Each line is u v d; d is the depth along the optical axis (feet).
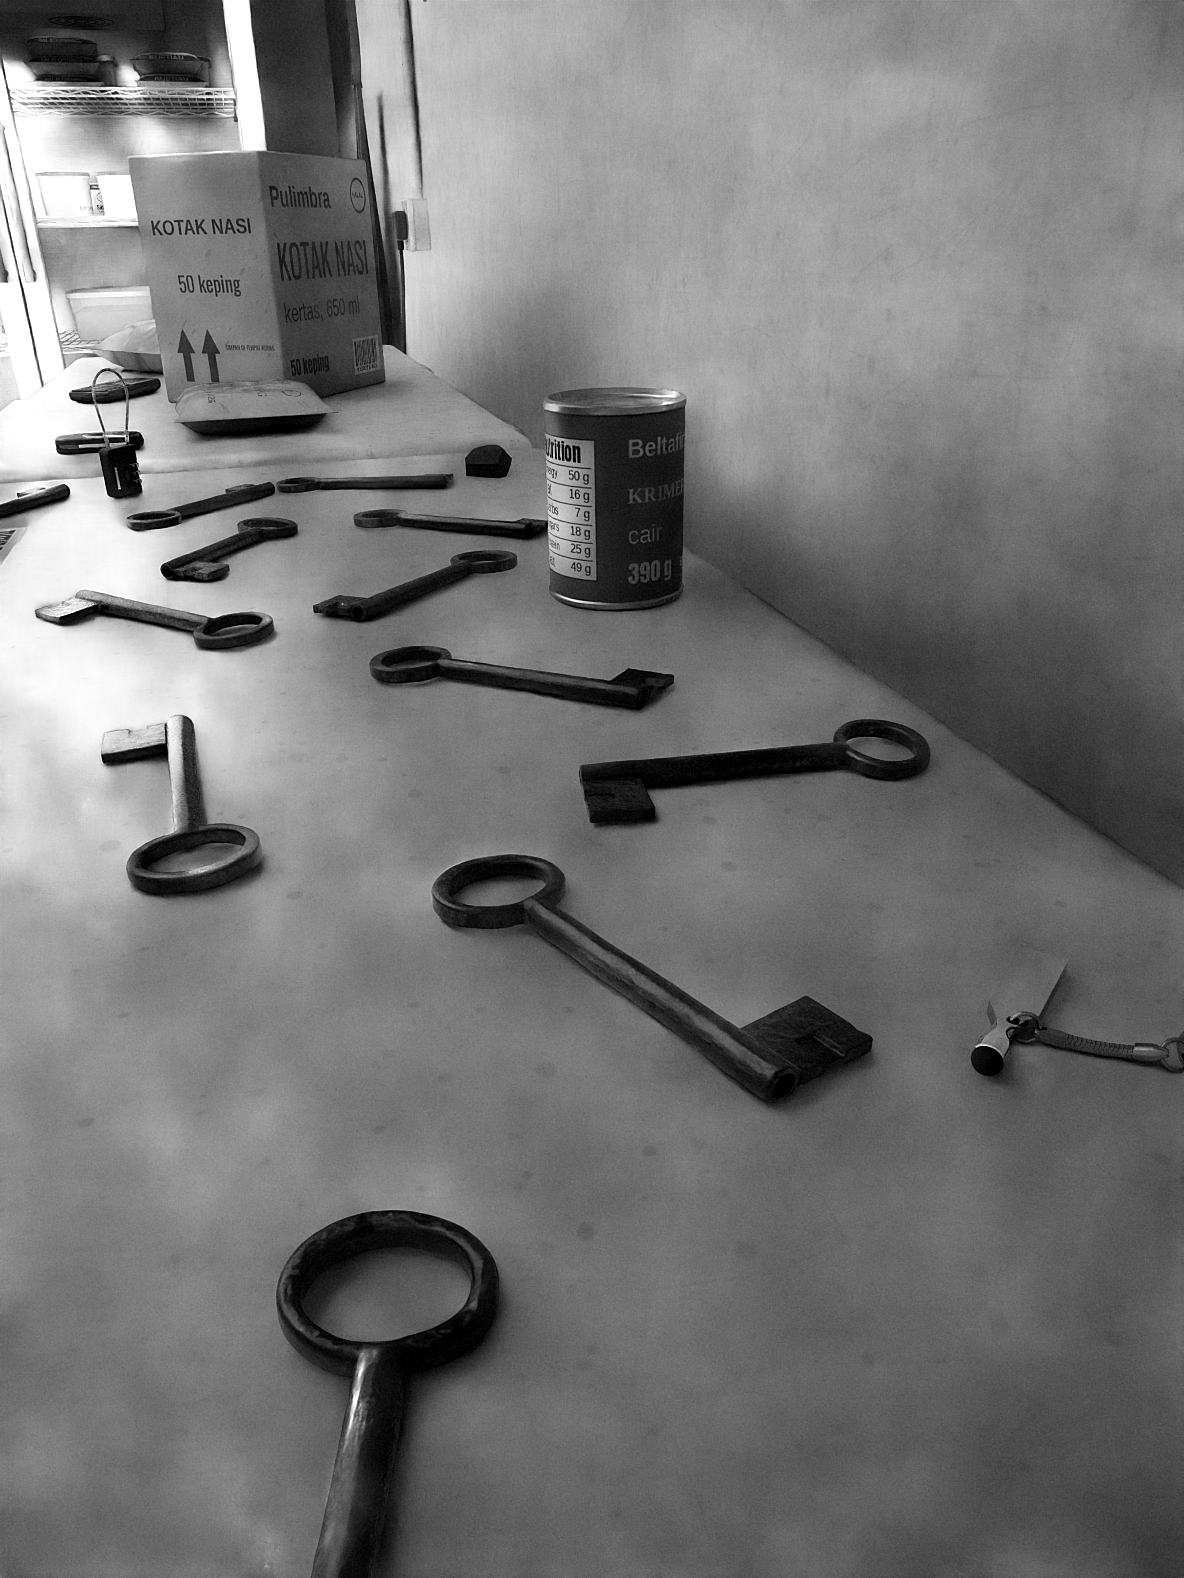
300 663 1.747
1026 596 1.789
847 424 2.260
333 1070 0.896
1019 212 1.682
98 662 1.768
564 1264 0.724
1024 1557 0.560
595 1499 0.589
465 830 1.250
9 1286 0.716
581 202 3.763
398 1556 0.566
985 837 1.215
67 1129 0.841
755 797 1.310
